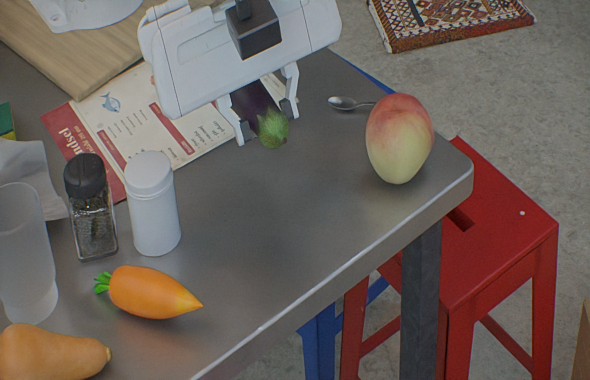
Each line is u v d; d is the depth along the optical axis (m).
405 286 1.228
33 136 1.227
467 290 1.426
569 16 2.812
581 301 2.030
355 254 1.039
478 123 2.480
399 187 1.108
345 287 1.041
